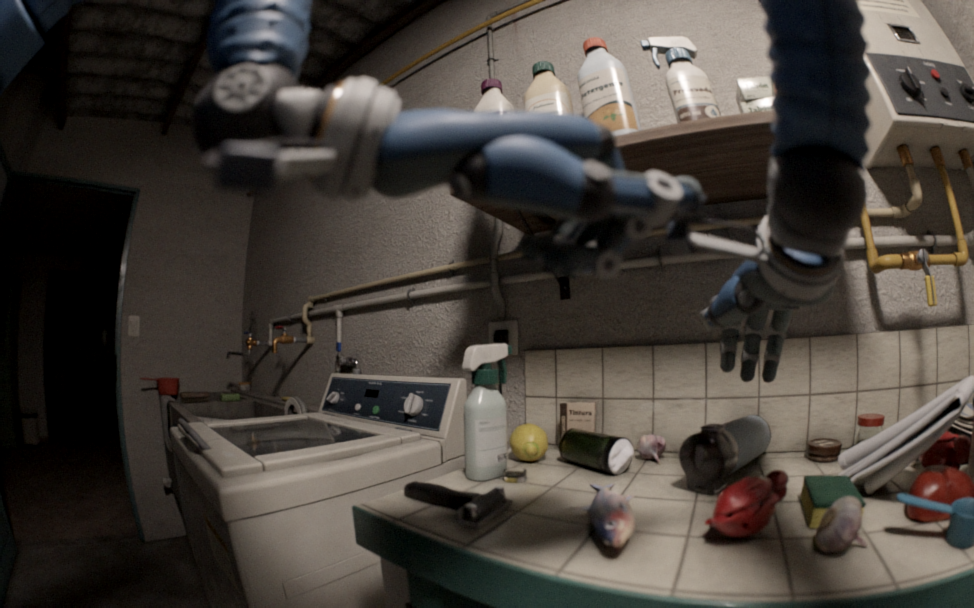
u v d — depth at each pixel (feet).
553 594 0.936
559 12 2.767
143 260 4.911
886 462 0.760
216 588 1.837
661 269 2.320
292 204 5.536
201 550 1.980
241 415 4.902
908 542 0.463
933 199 1.010
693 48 1.435
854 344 1.480
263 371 5.878
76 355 15.170
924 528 0.458
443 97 3.597
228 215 6.397
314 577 1.667
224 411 4.675
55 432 8.363
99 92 2.990
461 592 1.136
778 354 1.379
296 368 5.083
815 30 0.330
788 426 1.729
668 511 1.314
